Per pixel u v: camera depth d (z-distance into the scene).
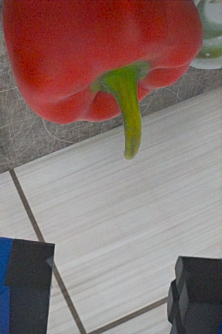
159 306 0.348
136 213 0.378
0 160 0.362
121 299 0.350
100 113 0.250
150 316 0.345
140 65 0.225
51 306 0.348
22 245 0.121
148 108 0.392
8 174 0.392
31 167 0.394
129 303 0.349
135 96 0.231
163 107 0.400
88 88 0.231
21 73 0.214
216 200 0.383
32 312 0.114
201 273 0.121
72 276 0.357
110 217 0.377
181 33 0.213
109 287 0.354
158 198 0.384
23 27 0.209
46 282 0.113
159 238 0.370
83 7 0.198
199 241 0.369
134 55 0.203
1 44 0.274
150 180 0.390
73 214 0.378
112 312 0.346
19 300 0.112
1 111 0.320
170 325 0.342
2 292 0.108
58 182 0.389
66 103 0.228
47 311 0.114
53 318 0.344
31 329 0.117
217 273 0.121
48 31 0.202
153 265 0.361
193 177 0.391
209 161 0.397
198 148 0.402
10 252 0.119
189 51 0.221
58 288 0.353
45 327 0.117
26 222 0.375
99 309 0.347
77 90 0.213
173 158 0.398
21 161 0.375
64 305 0.348
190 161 0.397
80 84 0.210
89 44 0.198
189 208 0.380
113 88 0.230
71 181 0.389
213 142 0.405
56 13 0.202
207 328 0.117
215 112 0.417
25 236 0.370
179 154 0.400
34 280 0.113
